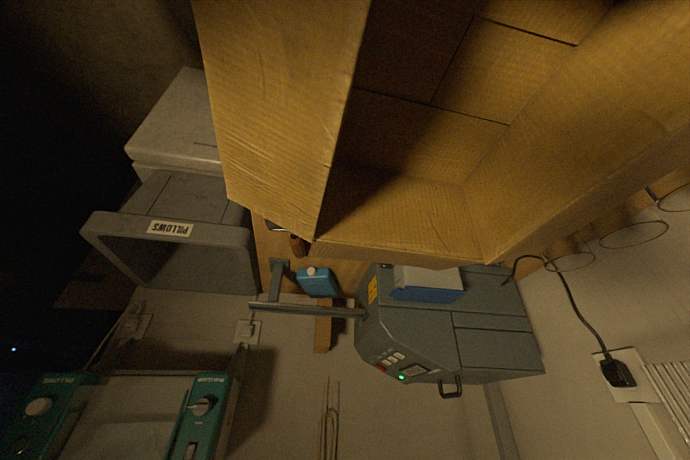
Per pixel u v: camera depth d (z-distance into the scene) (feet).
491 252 1.246
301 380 3.156
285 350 3.297
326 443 2.885
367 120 1.226
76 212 6.471
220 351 3.155
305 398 3.066
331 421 2.848
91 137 4.755
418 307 2.022
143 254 2.989
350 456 2.867
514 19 0.919
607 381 1.855
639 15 0.821
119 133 4.676
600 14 0.915
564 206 0.939
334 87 0.612
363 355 2.444
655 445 1.599
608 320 1.909
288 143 0.793
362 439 2.965
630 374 1.724
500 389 2.768
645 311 1.728
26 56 3.756
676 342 1.590
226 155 0.954
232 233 2.481
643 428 1.651
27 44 3.641
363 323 2.323
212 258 3.504
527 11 0.902
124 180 5.590
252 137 0.837
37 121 4.535
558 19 0.921
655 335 1.674
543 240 1.242
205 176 2.920
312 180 0.858
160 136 2.859
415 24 0.938
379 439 2.996
